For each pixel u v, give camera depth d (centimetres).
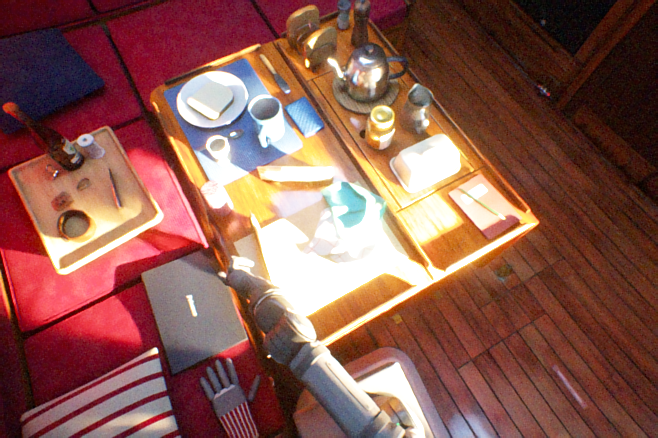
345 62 116.2
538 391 149.6
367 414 53.3
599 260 170.0
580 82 183.1
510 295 163.8
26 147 139.3
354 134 106.1
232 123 107.2
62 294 118.7
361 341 156.1
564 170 187.7
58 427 96.4
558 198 181.8
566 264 169.2
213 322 113.5
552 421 145.7
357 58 100.6
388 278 90.1
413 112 100.2
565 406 147.6
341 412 53.9
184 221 128.6
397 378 97.7
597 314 160.9
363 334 157.2
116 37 161.1
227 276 71.9
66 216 119.2
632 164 181.2
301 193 98.9
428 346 155.5
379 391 96.5
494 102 203.8
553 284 165.7
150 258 123.3
